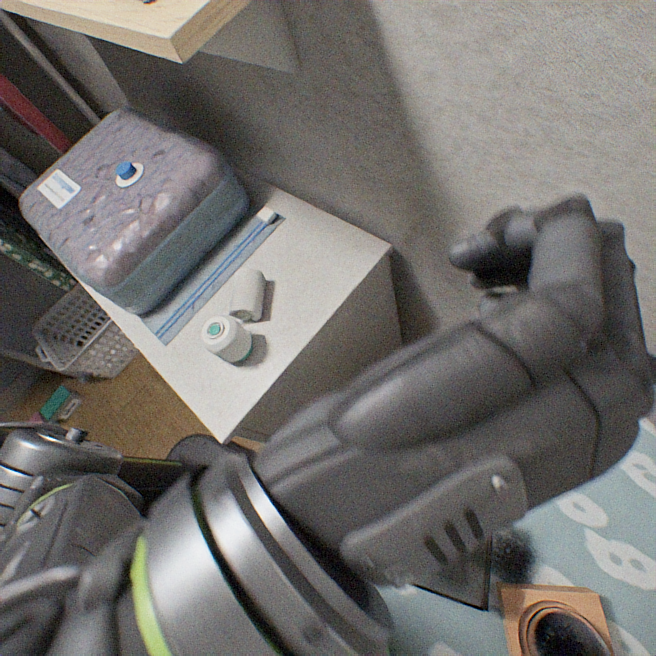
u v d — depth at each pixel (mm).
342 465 69
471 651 322
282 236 679
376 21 318
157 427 1542
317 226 664
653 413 508
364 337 781
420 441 67
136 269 616
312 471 70
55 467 267
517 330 62
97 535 148
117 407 1648
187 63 607
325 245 640
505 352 62
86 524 149
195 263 716
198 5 245
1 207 1002
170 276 672
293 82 461
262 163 728
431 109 353
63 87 1127
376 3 305
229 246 708
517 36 255
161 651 57
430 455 68
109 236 594
